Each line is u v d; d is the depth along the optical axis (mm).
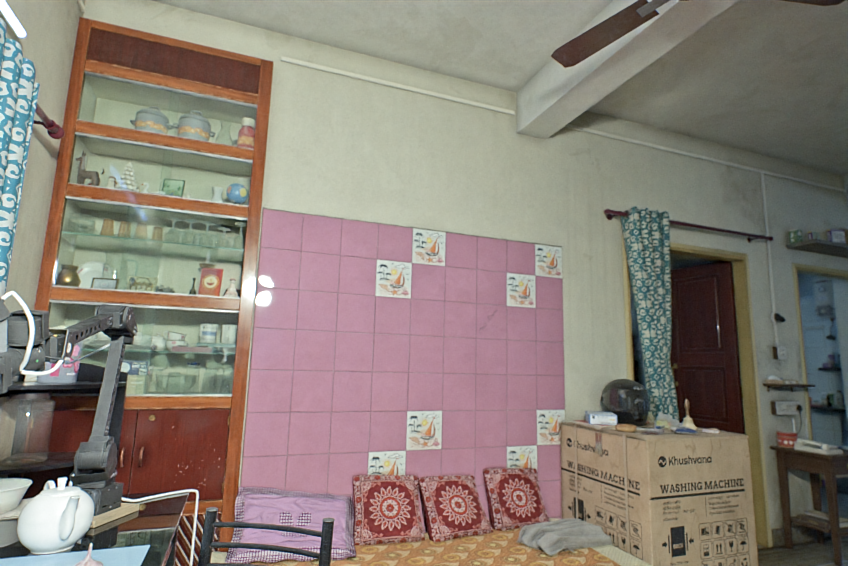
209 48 2441
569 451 2787
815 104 3200
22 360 932
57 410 2015
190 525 2132
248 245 2376
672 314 4255
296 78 2635
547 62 2831
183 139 2337
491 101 3074
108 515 1325
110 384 1421
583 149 3290
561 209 3152
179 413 2172
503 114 3093
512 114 3108
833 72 2856
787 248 3909
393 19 2510
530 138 3143
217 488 2185
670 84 3018
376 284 2604
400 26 2561
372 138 2745
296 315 2435
